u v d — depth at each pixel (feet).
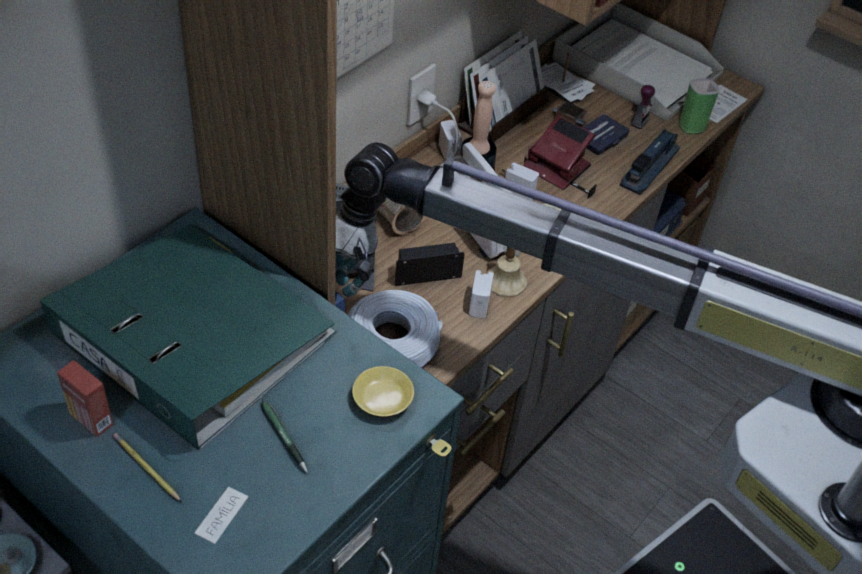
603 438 9.020
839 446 4.920
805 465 4.832
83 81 4.759
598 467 8.812
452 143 7.357
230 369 4.813
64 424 4.765
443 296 6.576
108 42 4.756
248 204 5.562
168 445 4.728
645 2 8.608
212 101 5.237
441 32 6.998
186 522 4.471
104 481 4.578
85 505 4.636
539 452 8.873
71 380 4.555
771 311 4.786
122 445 4.692
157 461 4.667
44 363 4.991
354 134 6.802
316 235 5.277
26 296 5.189
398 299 6.282
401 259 6.453
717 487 8.761
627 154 7.673
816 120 8.312
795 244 9.100
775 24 8.096
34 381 4.916
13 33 4.327
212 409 4.869
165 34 5.010
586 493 8.629
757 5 8.109
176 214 5.784
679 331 9.930
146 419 4.815
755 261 9.494
